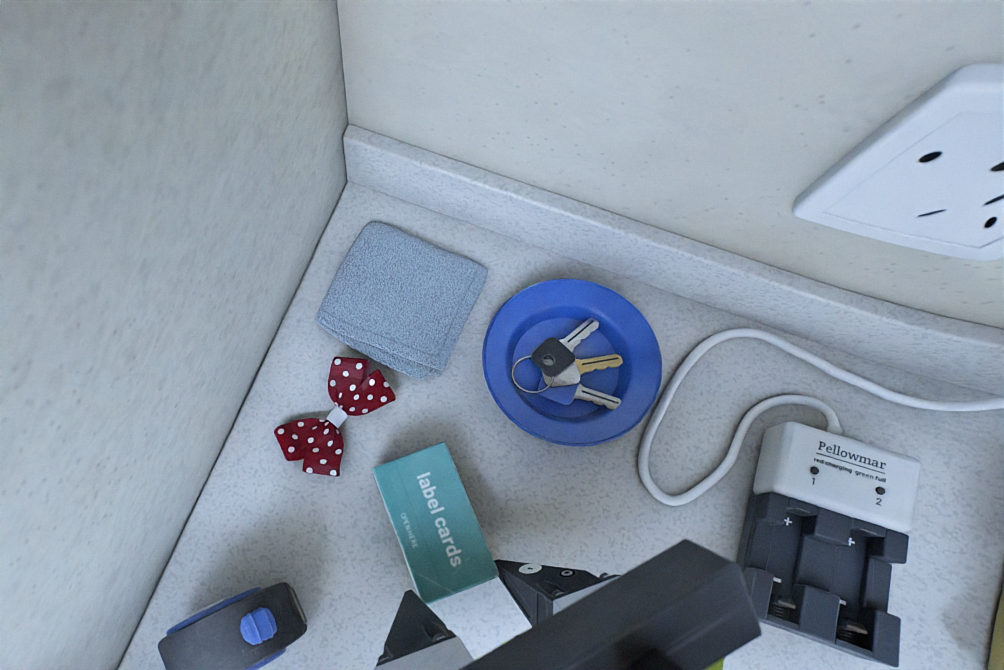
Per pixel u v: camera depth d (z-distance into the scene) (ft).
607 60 0.995
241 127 0.937
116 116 0.666
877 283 1.238
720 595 0.714
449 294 1.427
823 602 1.209
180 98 0.764
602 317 1.400
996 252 1.059
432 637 1.051
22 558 0.809
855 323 1.306
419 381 1.414
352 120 1.378
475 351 1.429
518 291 1.463
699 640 0.714
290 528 1.340
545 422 1.334
